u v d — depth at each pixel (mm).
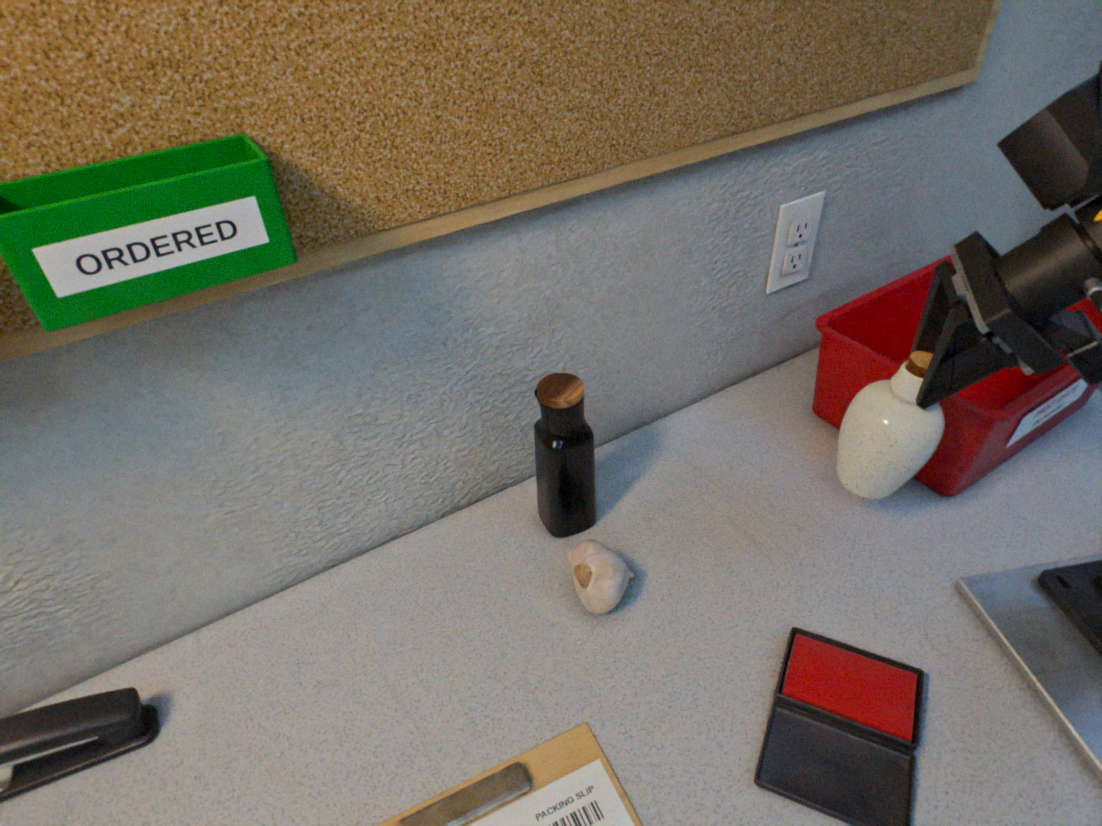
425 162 544
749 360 940
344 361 616
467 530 762
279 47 452
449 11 495
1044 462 807
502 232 632
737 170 745
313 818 543
